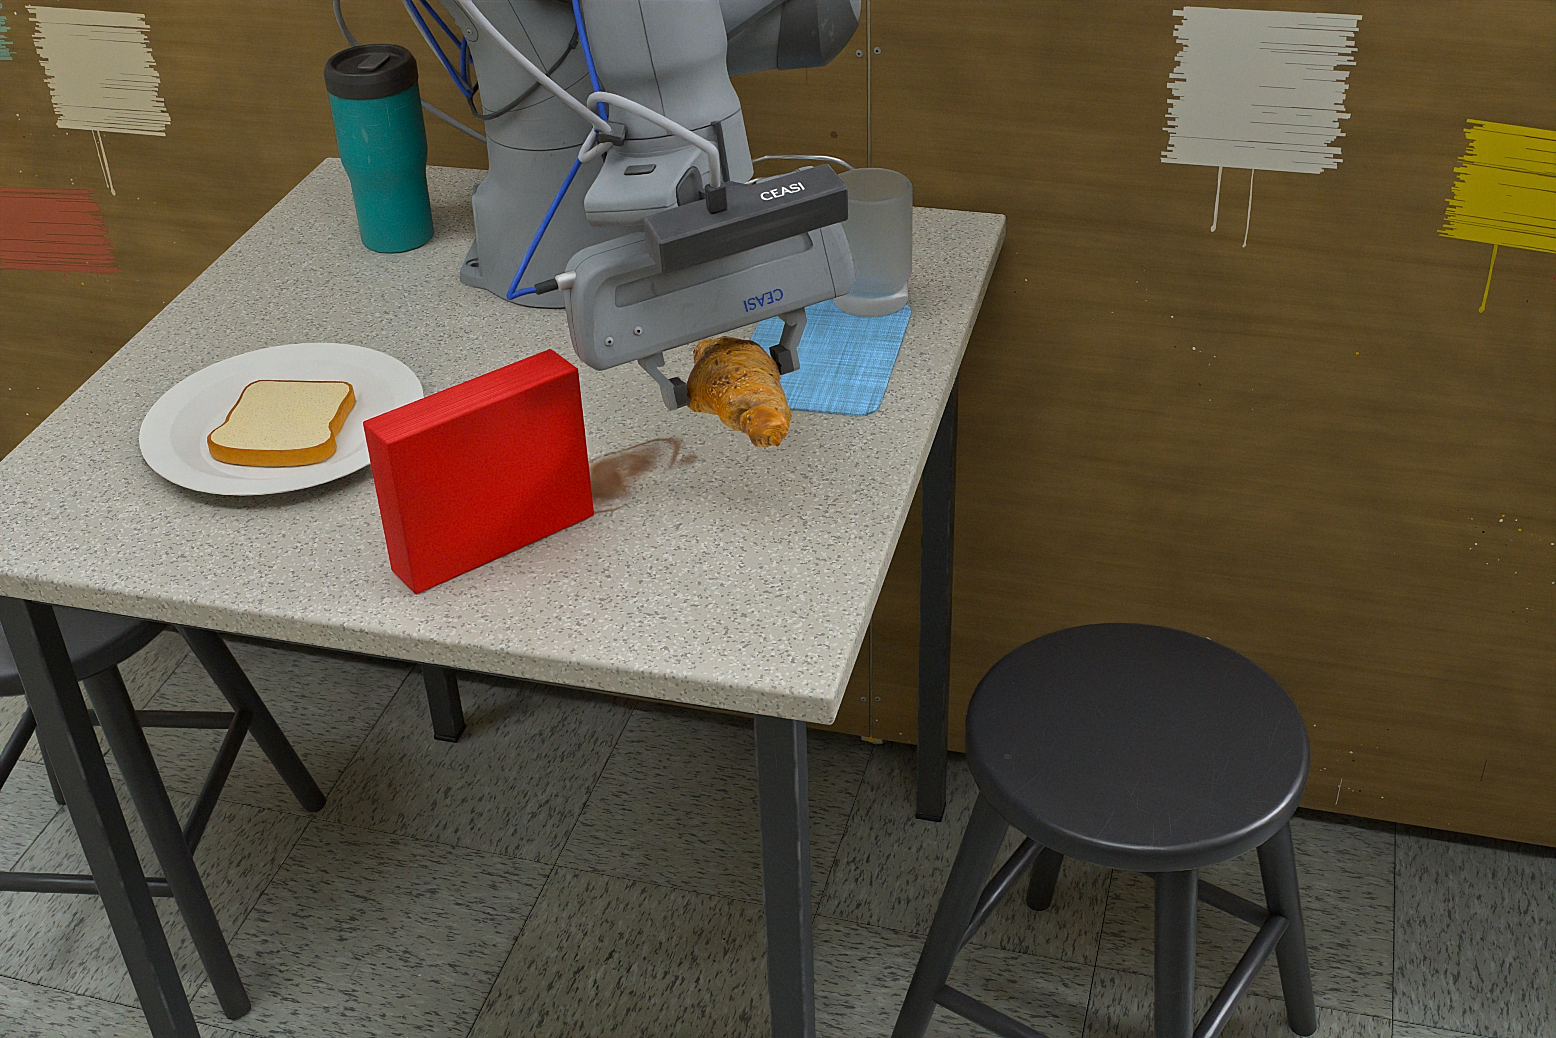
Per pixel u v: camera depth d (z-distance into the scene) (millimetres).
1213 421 1787
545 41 1447
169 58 1873
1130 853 1431
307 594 1251
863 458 1366
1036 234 1723
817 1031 1847
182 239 2006
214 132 1911
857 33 1655
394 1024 1870
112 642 1682
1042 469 1874
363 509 1332
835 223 1124
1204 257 1689
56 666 1402
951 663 2058
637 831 2087
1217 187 1646
